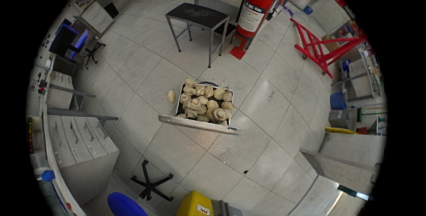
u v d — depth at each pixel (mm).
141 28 903
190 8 425
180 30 896
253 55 885
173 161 846
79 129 333
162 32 896
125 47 891
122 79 875
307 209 804
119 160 842
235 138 855
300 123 861
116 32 907
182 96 784
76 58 688
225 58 881
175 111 862
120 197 345
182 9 425
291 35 910
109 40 903
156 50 885
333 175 448
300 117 864
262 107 865
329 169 480
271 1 229
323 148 765
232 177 841
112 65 882
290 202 821
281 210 817
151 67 877
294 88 875
